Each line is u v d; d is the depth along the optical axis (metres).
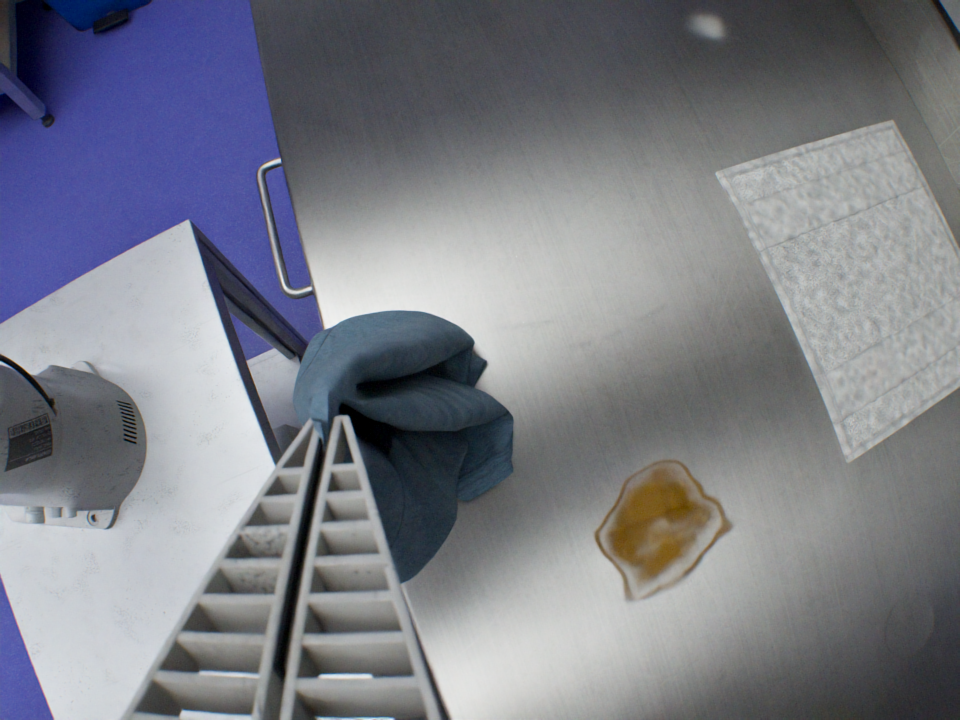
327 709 0.119
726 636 0.411
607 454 0.434
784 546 0.426
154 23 1.507
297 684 0.114
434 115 0.478
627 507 0.426
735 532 0.427
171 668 0.120
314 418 0.193
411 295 0.449
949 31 0.447
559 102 0.487
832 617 0.416
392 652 0.126
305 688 0.113
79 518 0.562
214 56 1.486
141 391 0.602
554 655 0.404
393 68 0.486
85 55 1.480
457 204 0.464
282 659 0.123
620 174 0.476
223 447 0.596
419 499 0.308
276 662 0.119
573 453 0.433
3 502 0.503
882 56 0.528
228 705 0.119
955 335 0.464
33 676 1.151
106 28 1.459
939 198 0.497
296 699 0.112
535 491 0.426
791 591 0.419
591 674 0.402
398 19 0.497
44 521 0.525
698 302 0.459
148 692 0.110
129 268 0.627
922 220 0.485
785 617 0.415
